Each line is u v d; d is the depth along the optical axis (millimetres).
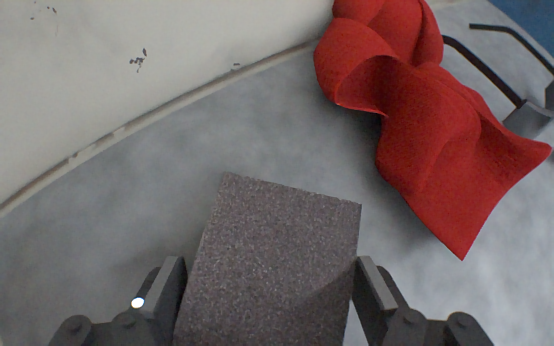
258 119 182
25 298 109
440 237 128
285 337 99
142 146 164
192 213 147
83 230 134
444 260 147
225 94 190
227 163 164
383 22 194
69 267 123
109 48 124
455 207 154
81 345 62
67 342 61
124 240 135
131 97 158
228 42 176
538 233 160
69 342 61
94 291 120
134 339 69
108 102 148
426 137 139
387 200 162
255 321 101
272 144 173
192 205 150
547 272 145
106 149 160
